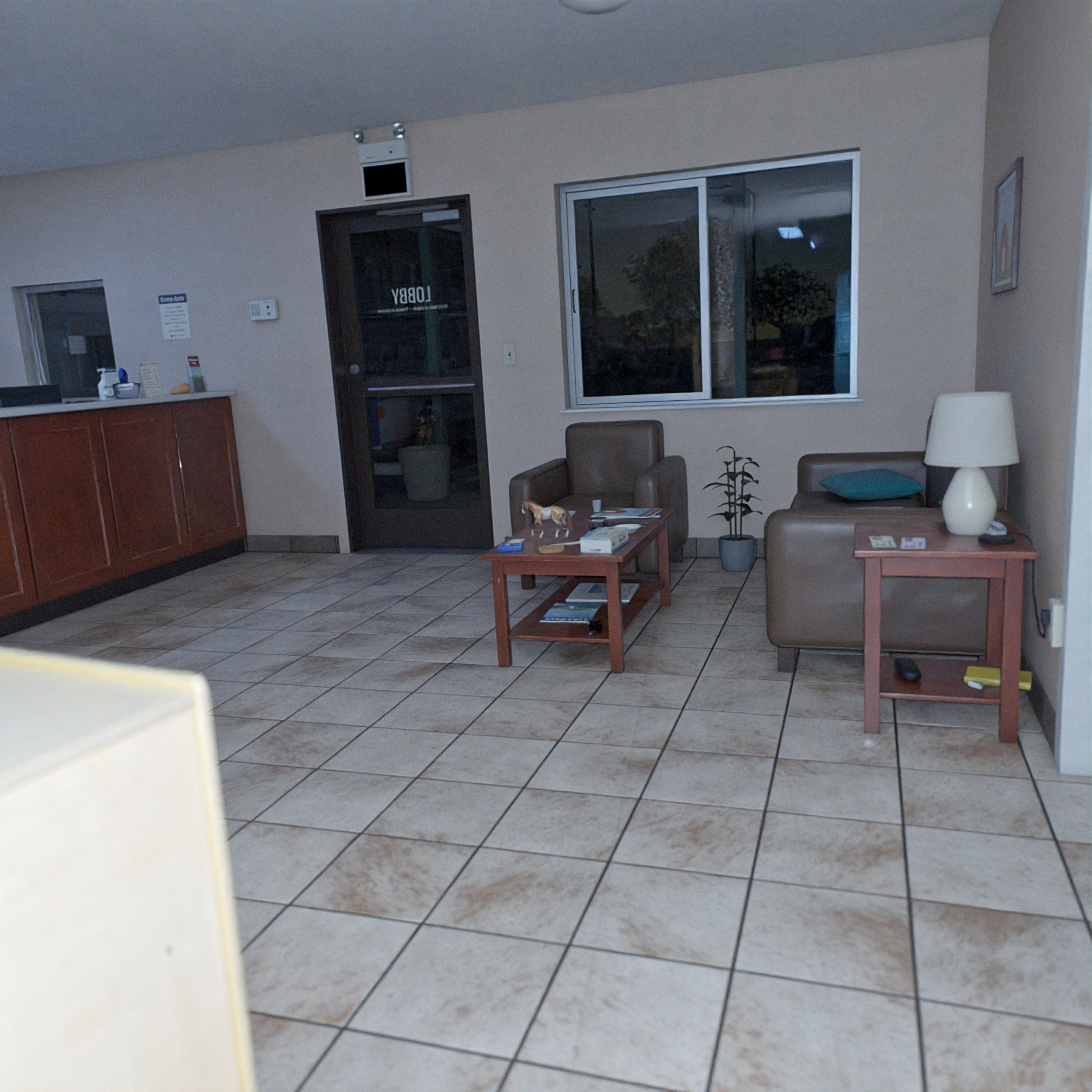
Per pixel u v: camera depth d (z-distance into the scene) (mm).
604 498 5076
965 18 4277
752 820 2464
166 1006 1038
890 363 4975
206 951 1084
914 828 2384
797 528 3376
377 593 5087
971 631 3266
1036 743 2827
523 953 1977
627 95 5107
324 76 4532
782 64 4783
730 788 2645
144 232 6189
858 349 5009
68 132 5345
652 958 1940
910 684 2995
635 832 2436
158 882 1020
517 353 5584
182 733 1039
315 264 5865
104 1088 975
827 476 4953
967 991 1798
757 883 2180
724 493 5378
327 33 3951
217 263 6073
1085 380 2420
